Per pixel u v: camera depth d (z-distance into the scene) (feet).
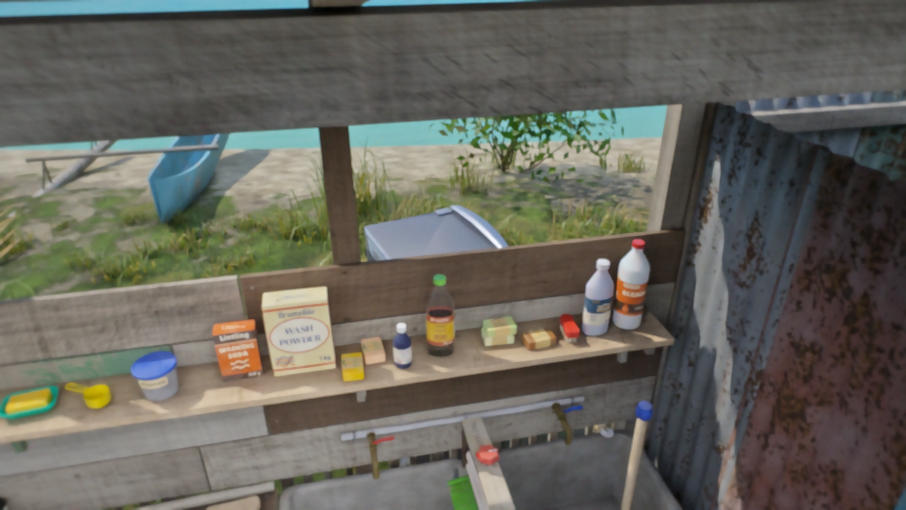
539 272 6.270
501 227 16.423
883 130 6.674
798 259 4.976
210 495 6.556
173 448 6.302
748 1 1.936
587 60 1.894
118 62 1.616
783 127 6.185
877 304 4.314
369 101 1.805
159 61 1.636
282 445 6.596
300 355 5.689
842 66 2.102
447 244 8.859
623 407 7.486
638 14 1.863
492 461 5.852
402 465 7.250
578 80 1.917
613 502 7.879
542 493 7.652
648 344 6.206
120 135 1.702
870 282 4.360
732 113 5.644
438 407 6.831
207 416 6.206
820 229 4.742
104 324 5.495
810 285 4.936
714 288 6.111
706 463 6.668
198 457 6.424
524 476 7.430
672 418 7.203
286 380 5.691
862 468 4.574
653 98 2.002
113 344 5.607
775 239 5.206
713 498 6.556
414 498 7.189
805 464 5.193
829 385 4.822
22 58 1.565
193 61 1.654
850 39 2.060
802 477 5.250
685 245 6.553
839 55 2.079
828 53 2.067
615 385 7.277
